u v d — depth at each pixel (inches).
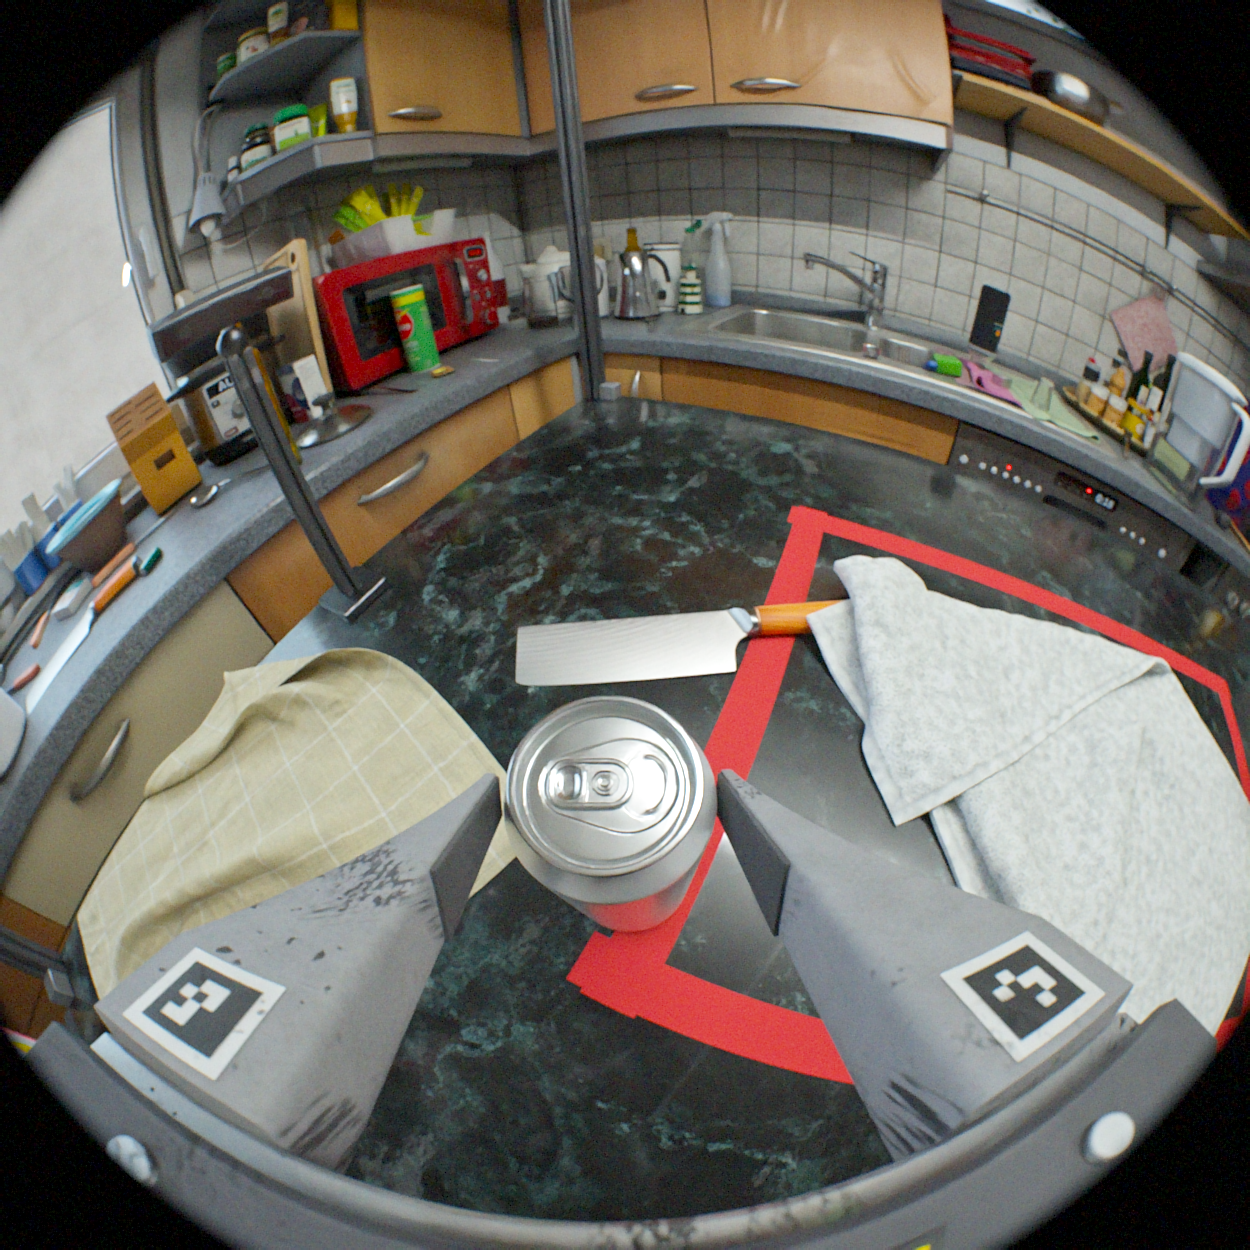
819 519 17.86
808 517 17.99
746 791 4.36
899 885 2.28
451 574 16.99
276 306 23.83
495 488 21.40
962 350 33.49
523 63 21.06
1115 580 14.06
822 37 11.58
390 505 25.35
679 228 40.08
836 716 11.55
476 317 35.21
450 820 3.64
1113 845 6.20
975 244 25.24
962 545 16.30
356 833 9.72
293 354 26.24
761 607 13.66
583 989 7.42
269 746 11.76
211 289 20.69
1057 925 5.36
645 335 31.50
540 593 15.83
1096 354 23.78
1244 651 8.73
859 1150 3.80
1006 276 25.50
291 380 23.82
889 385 24.57
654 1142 4.81
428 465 26.93
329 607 15.67
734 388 31.52
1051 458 20.80
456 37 14.54
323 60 10.62
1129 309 17.42
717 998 7.08
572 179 18.13
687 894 8.78
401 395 26.37
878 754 10.17
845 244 33.11
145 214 11.55
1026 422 20.32
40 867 6.52
